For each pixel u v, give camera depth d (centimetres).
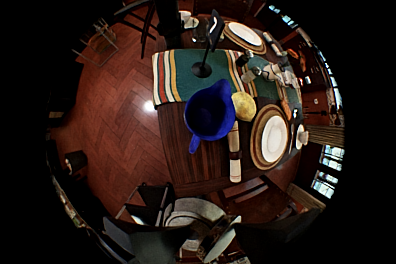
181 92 26.2
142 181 106.0
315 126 70.0
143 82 91.6
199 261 151.8
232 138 25.4
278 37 70.7
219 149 29.7
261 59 26.2
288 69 27.8
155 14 64.9
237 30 22.4
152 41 82.2
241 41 24.3
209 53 24.9
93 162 95.6
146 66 88.7
